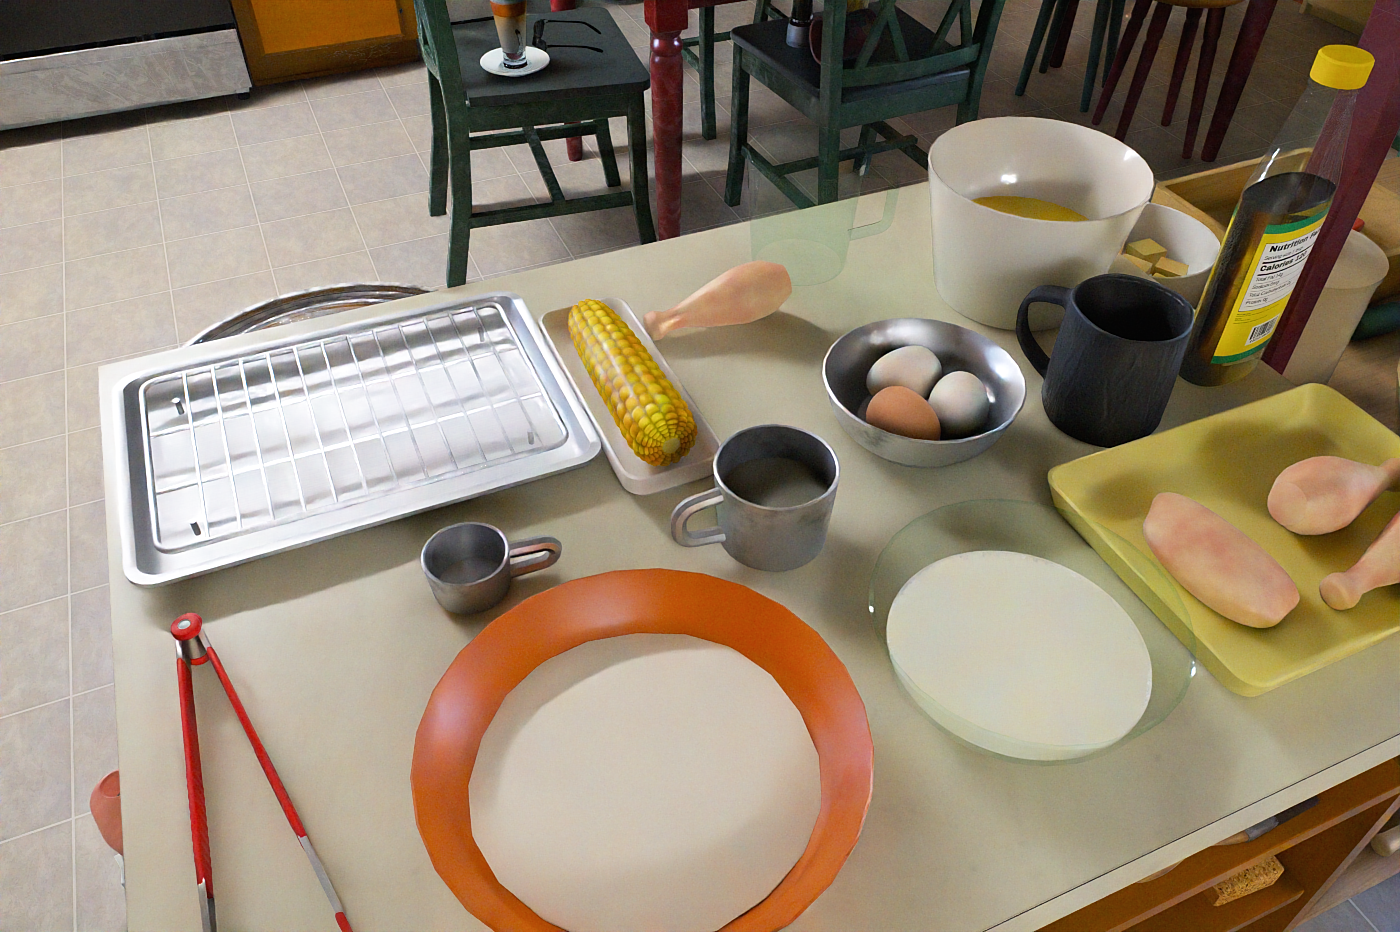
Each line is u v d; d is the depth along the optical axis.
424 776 0.545
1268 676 0.635
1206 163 3.034
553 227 2.754
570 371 0.842
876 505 0.741
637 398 0.749
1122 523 0.727
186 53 3.056
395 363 0.849
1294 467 0.700
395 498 0.740
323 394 0.792
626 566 0.698
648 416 0.735
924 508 0.739
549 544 0.675
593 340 0.805
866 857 0.555
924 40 2.488
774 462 0.716
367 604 0.674
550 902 0.522
